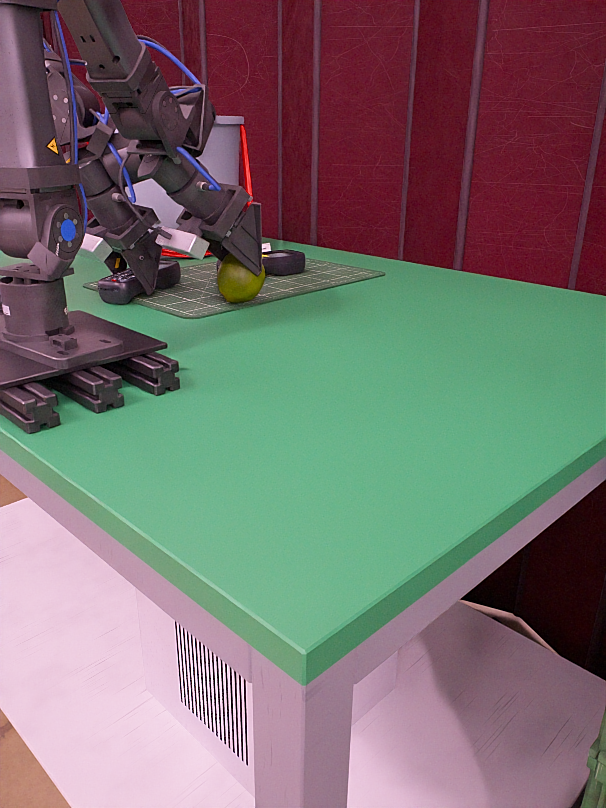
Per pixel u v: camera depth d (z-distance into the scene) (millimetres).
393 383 692
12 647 1254
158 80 760
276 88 1789
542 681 1189
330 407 631
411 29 1460
